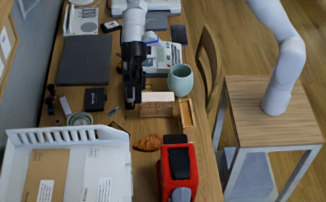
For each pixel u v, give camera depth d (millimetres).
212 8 3106
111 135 968
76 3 1779
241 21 2989
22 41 1176
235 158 1333
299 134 1301
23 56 1184
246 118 1348
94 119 1296
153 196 1097
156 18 1687
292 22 3015
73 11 1697
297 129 1317
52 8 1638
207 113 1474
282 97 1279
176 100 1369
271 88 1280
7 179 889
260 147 1275
